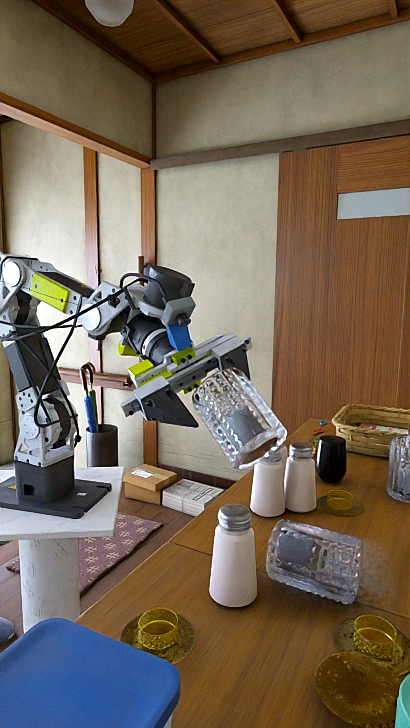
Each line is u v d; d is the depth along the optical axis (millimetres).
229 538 512
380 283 2302
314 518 729
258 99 2551
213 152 2642
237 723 381
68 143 3251
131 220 3069
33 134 3403
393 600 535
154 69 2753
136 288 709
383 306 2309
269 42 2442
